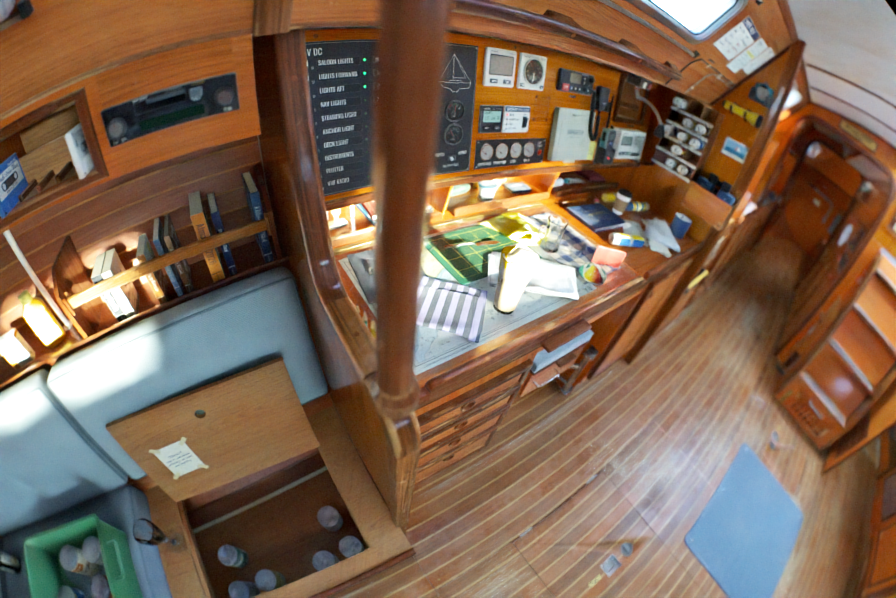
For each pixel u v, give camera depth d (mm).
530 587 1038
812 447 1453
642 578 1039
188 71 289
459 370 671
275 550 1009
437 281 873
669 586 999
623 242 1111
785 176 2307
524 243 1035
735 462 1412
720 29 520
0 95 129
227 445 852
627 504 1283
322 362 980
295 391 904
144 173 676
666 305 1531
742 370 1910
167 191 747
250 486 1120
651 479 1367
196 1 223
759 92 772
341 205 790
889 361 1031
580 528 1210
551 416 1586
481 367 705
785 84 672
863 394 1193
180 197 781
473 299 838
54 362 553
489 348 751
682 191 1268
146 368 654
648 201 1440
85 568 465
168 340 671
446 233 1039
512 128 920
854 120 930
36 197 240
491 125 874
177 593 631
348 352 475
